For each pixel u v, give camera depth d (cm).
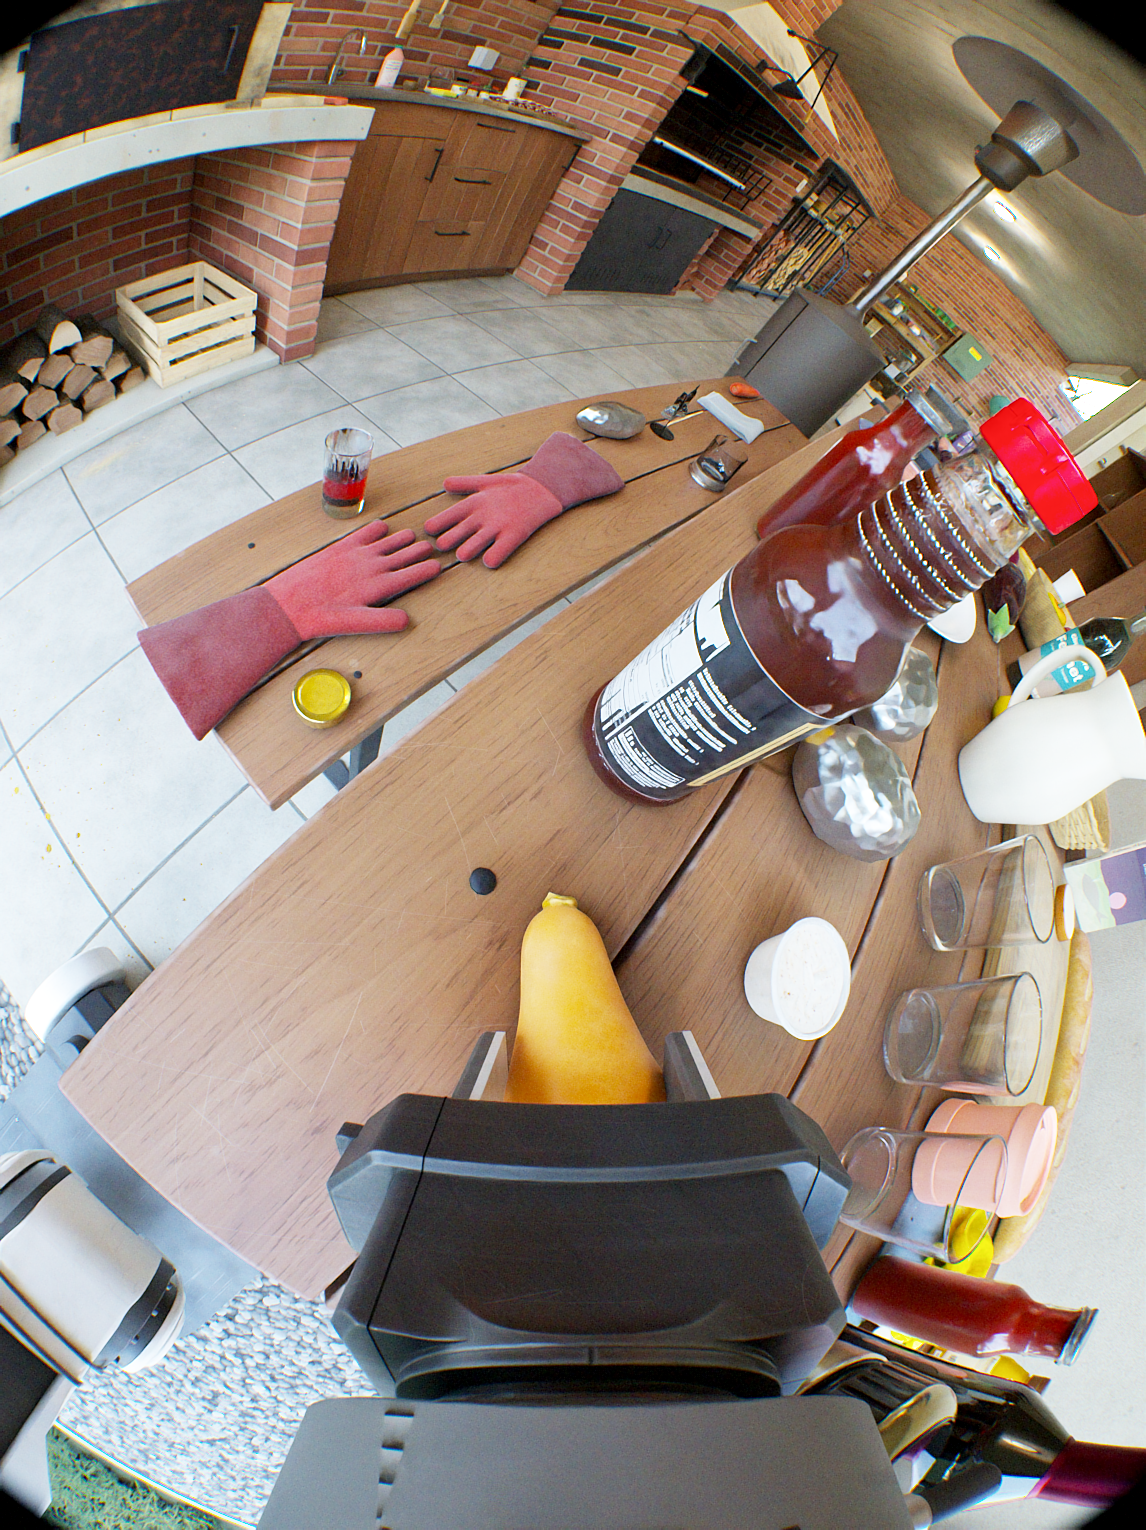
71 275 61.0
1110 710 27.1
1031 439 7.1
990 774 37.7
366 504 59.4
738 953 25.4
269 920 17.4
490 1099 13.5
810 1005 22.4
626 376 182.6
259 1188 13.5
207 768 81.2
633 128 100.5
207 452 97.5
